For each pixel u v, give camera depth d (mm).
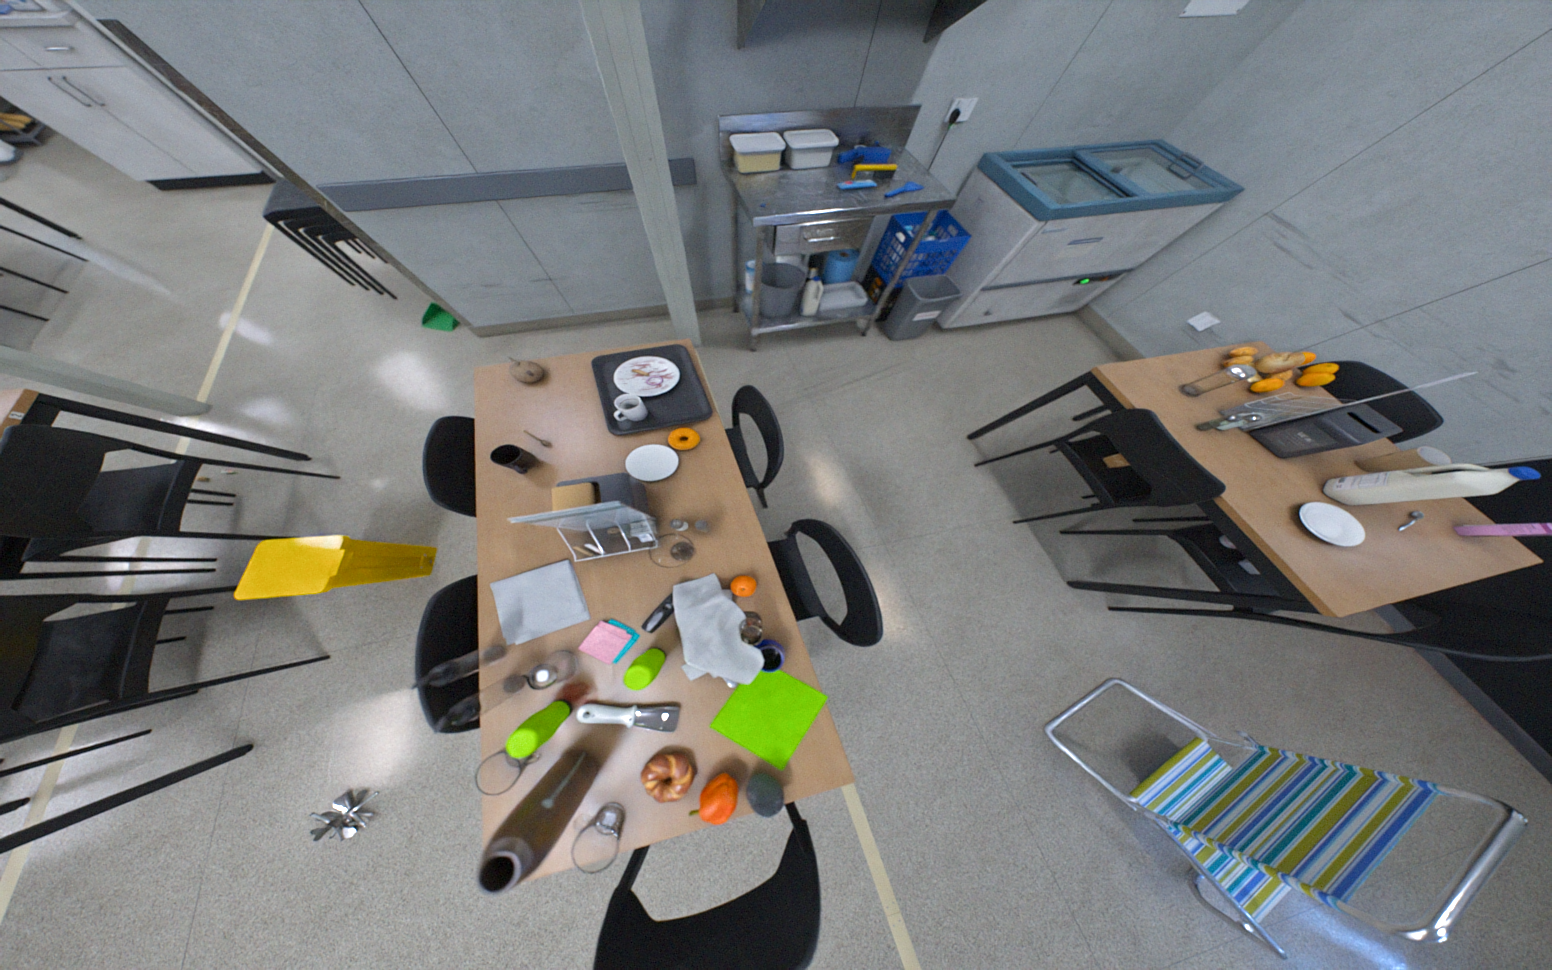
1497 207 1109
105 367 1929
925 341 2193
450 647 780
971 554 1613
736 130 1314
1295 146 1402
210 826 1147
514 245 1596
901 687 1374
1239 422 1052
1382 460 1004
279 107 1047
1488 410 1214
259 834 1142
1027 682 1394
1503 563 928
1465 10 1070
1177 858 1180
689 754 704
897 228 1757
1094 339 2243
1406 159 1214
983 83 1347
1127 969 1068
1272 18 1329
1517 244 1099
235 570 1492
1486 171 1108
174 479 1206
